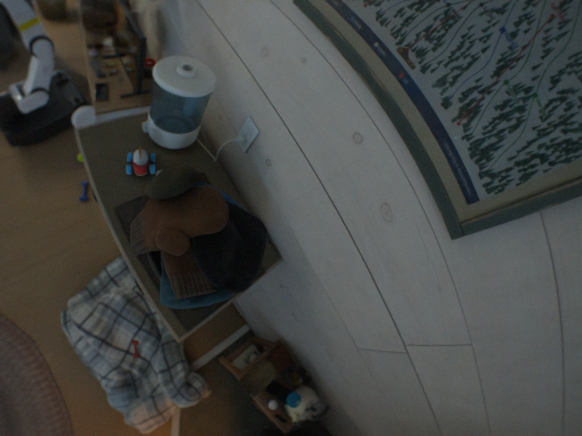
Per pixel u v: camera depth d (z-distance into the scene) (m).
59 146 1.001
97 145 0.494
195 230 0.422
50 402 0.570
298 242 0.670
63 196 0.965
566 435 0.186
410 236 0.403
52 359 0.669
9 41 0.681
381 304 0.521
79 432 0.592
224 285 0.479
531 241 0.228
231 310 1.406
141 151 0.500
